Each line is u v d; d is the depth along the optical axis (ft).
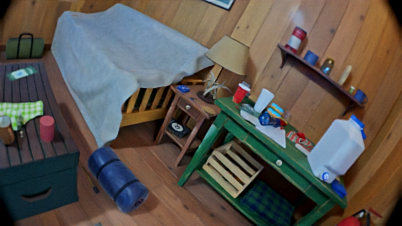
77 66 5.369
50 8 5.714
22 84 2.511
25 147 1.740
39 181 1.901
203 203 4.524
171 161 5.348
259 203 3.917
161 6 6.799
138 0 7.531
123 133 5.339
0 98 1.926
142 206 3.670
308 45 4.253
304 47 4.323
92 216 2.860
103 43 5.301
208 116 4.298
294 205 4.473
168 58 5.754
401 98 2.706
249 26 5.079
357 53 3.504
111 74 4.086
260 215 3.840
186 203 4.296
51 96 2.785
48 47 6.817
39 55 5.823
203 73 6.113
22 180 1.622
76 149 2.279
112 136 4.363
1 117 1.491
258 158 5.399
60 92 5.224
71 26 5.765
